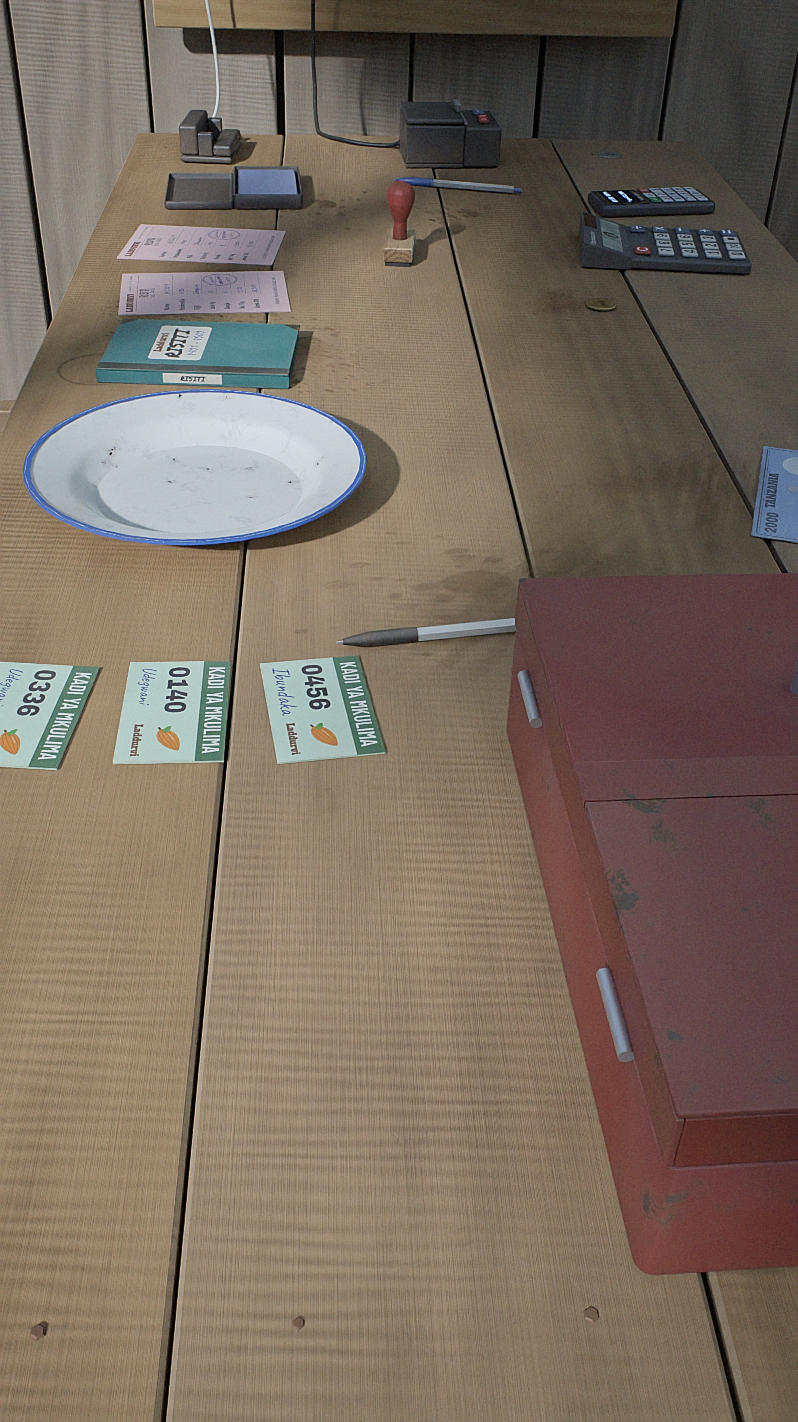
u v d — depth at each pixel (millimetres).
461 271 1240
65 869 582
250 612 755
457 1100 489
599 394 1017
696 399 1015
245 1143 472
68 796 622
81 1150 469
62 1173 461
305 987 531
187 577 783
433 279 1216
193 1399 399
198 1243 440
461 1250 441
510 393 1014
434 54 1731
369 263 1248
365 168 1514
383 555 810
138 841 598
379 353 1070
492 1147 473
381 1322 420
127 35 1700
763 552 827
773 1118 385
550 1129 480
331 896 573
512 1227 448
